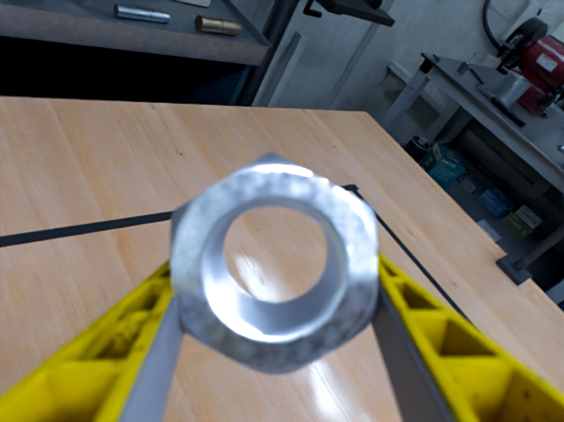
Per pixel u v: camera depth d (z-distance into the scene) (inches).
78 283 16.75
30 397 2.56
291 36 62.36
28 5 24.04
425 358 2.87
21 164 19.55
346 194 3.58
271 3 55.89
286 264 22.67
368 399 18.98
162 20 29.71
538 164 43.93
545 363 26.75
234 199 3.58
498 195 64.49
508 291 30.90
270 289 20.94
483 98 47.88
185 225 3.61
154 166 23.45
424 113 80.31
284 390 17.46
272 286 21.14
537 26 52.34
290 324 3.82
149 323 3.22
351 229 3.61
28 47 41.33
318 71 71.93
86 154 21.81
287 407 17.00
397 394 3.33
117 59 47.52
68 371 2.70
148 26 28.83
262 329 3.75
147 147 24.31
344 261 3.65
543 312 31.02
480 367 2.79
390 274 4.23
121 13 27.51
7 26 22.81
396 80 83.62
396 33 76.08
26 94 44.75
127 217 20.13
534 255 31.58
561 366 27.29
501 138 46.21
